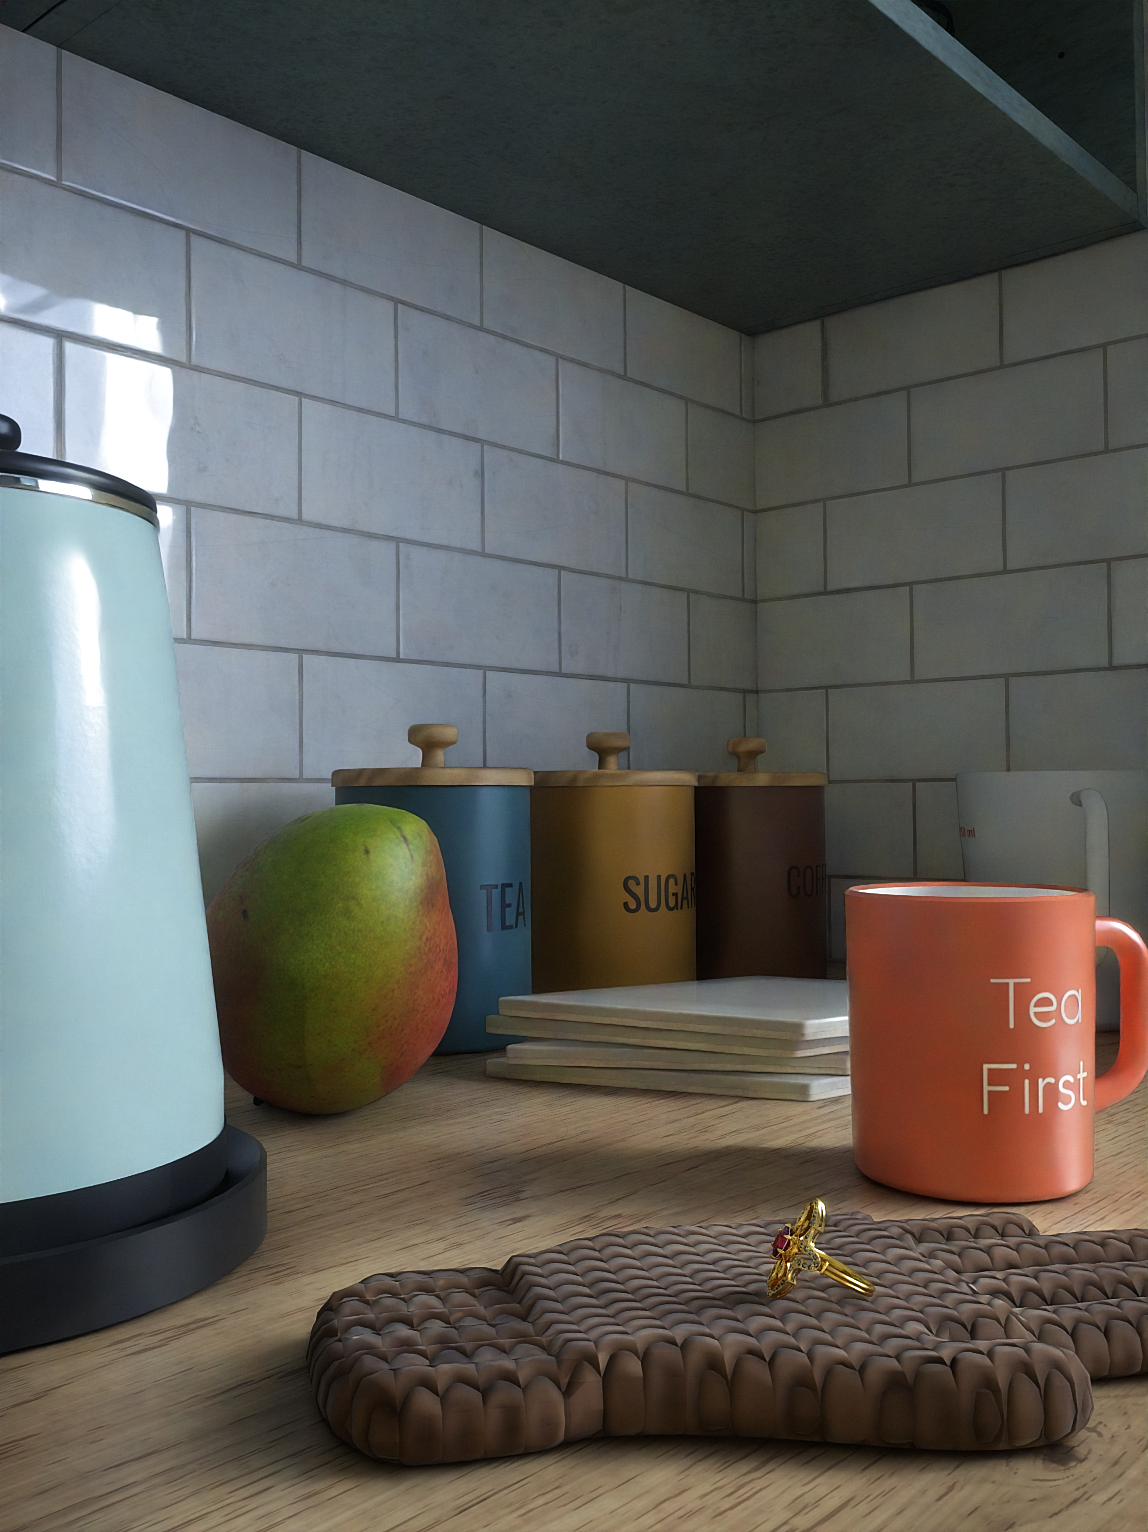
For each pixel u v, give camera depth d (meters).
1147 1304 0.316
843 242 0.974
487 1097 0.607
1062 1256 0.355
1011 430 1.023
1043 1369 0.275
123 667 0.379
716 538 1.130
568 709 0.993
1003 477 1.027
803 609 1.139
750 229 0.951
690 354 1.110
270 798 0.802
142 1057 0.367
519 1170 0.487
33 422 0.700
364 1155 0.510
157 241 0.755
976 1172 0.438
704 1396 0.278
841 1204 0.444
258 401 0.801
